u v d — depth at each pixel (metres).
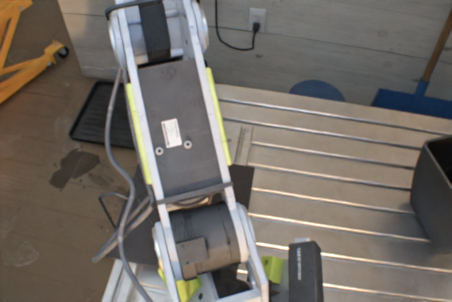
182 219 0.310
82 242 1.458
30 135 1.775
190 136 0.317
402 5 1.365
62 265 1.399
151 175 0.308
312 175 0.794
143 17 0.359
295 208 0.741
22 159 1.691
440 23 1.386
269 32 1.595
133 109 0.309
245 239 0.309
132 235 0.654
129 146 1.703
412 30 1.440
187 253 0.292
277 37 1.606
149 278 0.656
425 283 0.648
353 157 0.815
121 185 1.617
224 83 1.882
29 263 1.398
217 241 0.305
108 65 1.929
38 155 1.705
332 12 1.459
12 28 1.695
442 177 0.593
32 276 1.368
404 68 1.591
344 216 0.731
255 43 1.654
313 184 0.774
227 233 0.307
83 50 1.875
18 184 1.610
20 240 1.454
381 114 0.890
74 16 1.708
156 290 0.655
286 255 0.684
